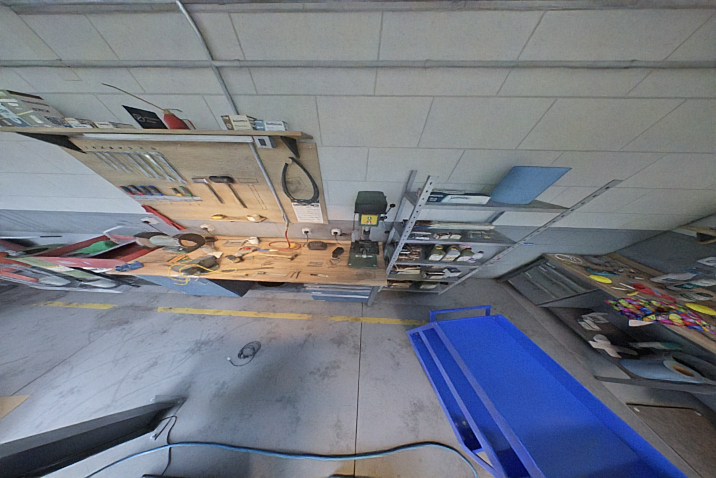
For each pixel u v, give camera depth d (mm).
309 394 1086
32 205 1379
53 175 1108
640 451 532
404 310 1700
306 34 560
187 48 600
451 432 946
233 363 1240
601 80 617
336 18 530
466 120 741
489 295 1909
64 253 1429
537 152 840
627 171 899
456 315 1657
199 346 1345
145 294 1830
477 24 527
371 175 994
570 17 508
